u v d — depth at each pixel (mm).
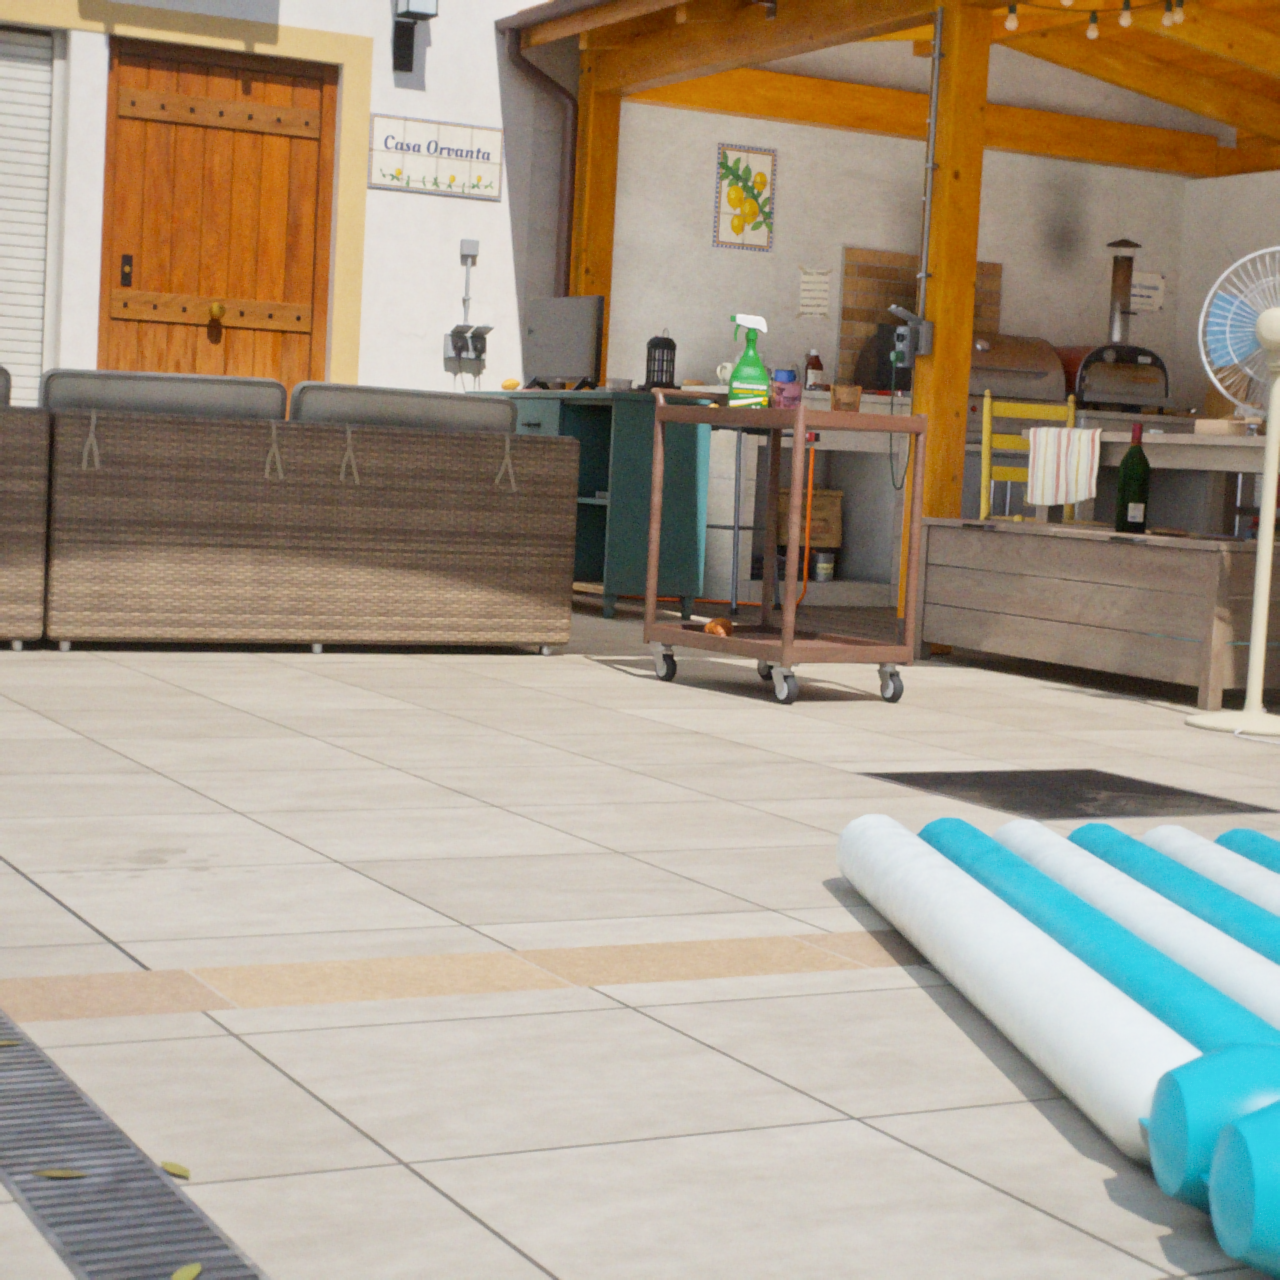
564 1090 2251
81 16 9069
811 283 10700
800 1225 1890
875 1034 2539
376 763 4450
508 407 6943
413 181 9758
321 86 9634
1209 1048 2179
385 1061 2321
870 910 3246
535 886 3291
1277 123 11162
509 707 5526
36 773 4090
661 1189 1964
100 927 2867
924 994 2745
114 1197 1857
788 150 10581
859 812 4157
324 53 9533
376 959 2773
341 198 9624
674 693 6057
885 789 4471
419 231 9800
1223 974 2474
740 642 6020
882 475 10304
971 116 7645
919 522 6063
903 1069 2398
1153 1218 1955
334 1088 2215
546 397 8974
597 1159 2037
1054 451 7773
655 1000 2643
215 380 6519
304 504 6515
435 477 6689
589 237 9921
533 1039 2439
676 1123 2160
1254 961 2480
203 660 6255
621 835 3768
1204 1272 1828
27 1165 1931
